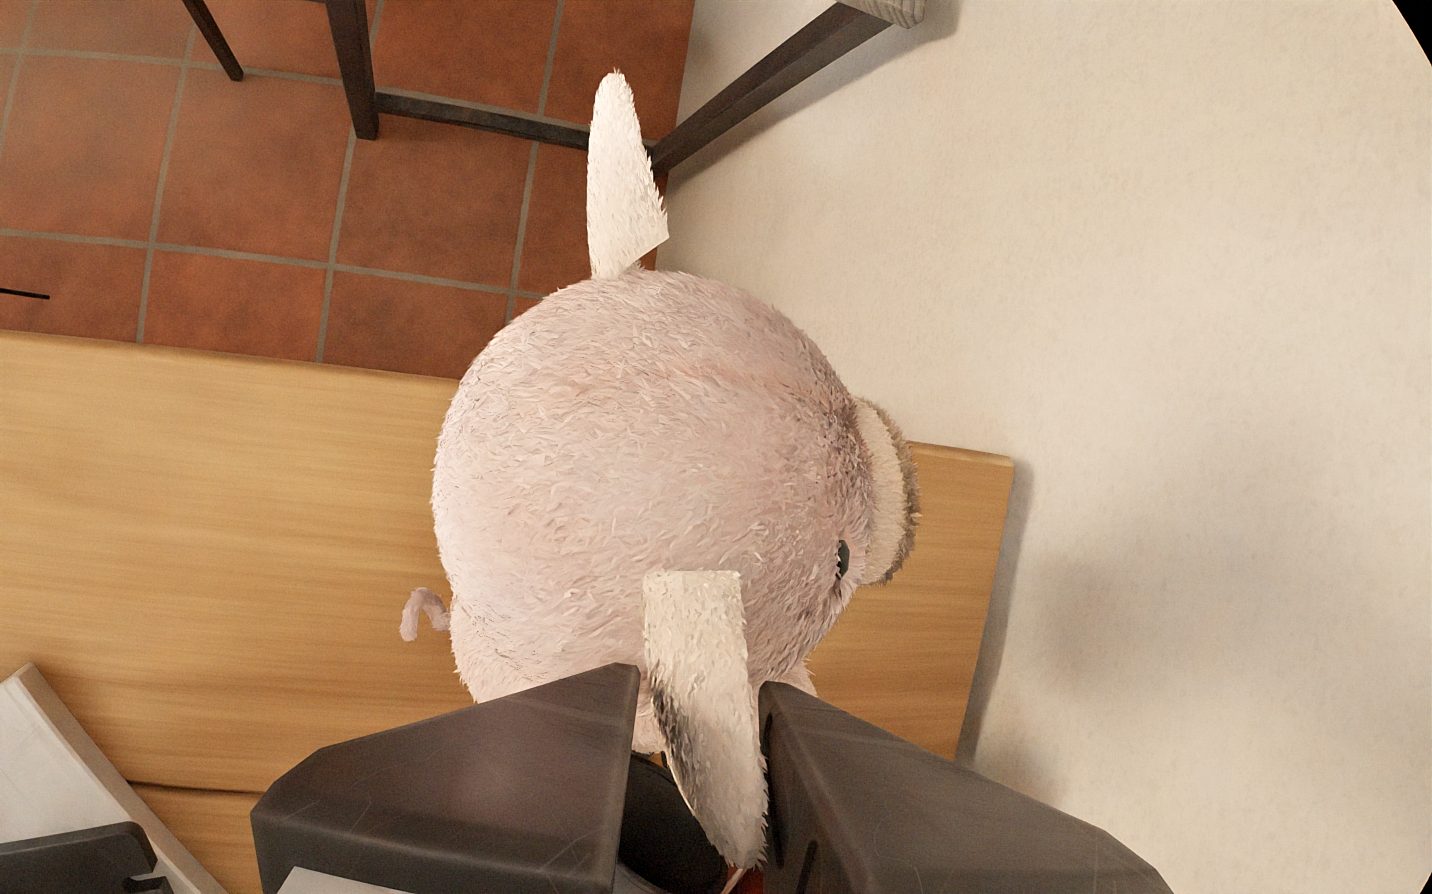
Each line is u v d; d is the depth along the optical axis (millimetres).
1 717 222
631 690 95
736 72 873
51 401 233
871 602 366
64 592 243
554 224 1043
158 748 262
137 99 821
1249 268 282
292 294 936
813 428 122
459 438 123
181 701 264
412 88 948
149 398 247
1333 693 232
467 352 1028
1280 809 243
